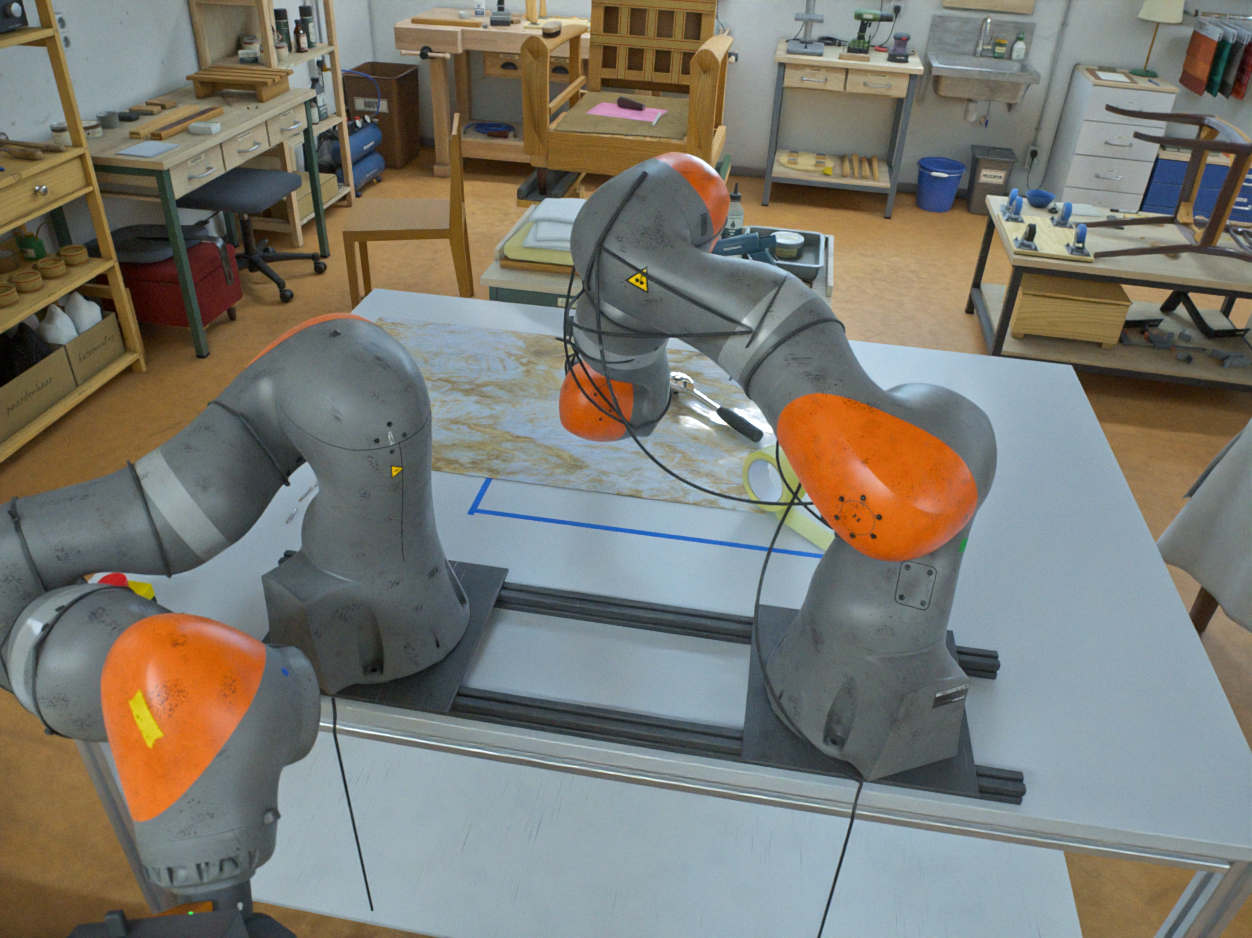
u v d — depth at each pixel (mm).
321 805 1814
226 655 716
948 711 1094
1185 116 3584
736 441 1809
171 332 3937
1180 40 5225
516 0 5750
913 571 1086
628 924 1643
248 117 3825
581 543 1534
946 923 1666
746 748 1158
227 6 4470
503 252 2481
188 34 4225
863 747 1124
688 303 1051
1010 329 3963
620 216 1060
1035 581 1502
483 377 1974
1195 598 2793
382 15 5937
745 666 1322
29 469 3082
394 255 4728
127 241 3732
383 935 1841
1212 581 2489
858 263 4906
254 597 1394
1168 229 3929
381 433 1038
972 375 2081
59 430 3283
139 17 3893
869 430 957
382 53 6068
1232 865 1141
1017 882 1738
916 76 5067
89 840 1977
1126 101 5035
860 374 1000
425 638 1233
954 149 5768
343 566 1155
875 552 977
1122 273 3516
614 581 1460
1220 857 1136
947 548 1085
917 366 2105
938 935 1647
